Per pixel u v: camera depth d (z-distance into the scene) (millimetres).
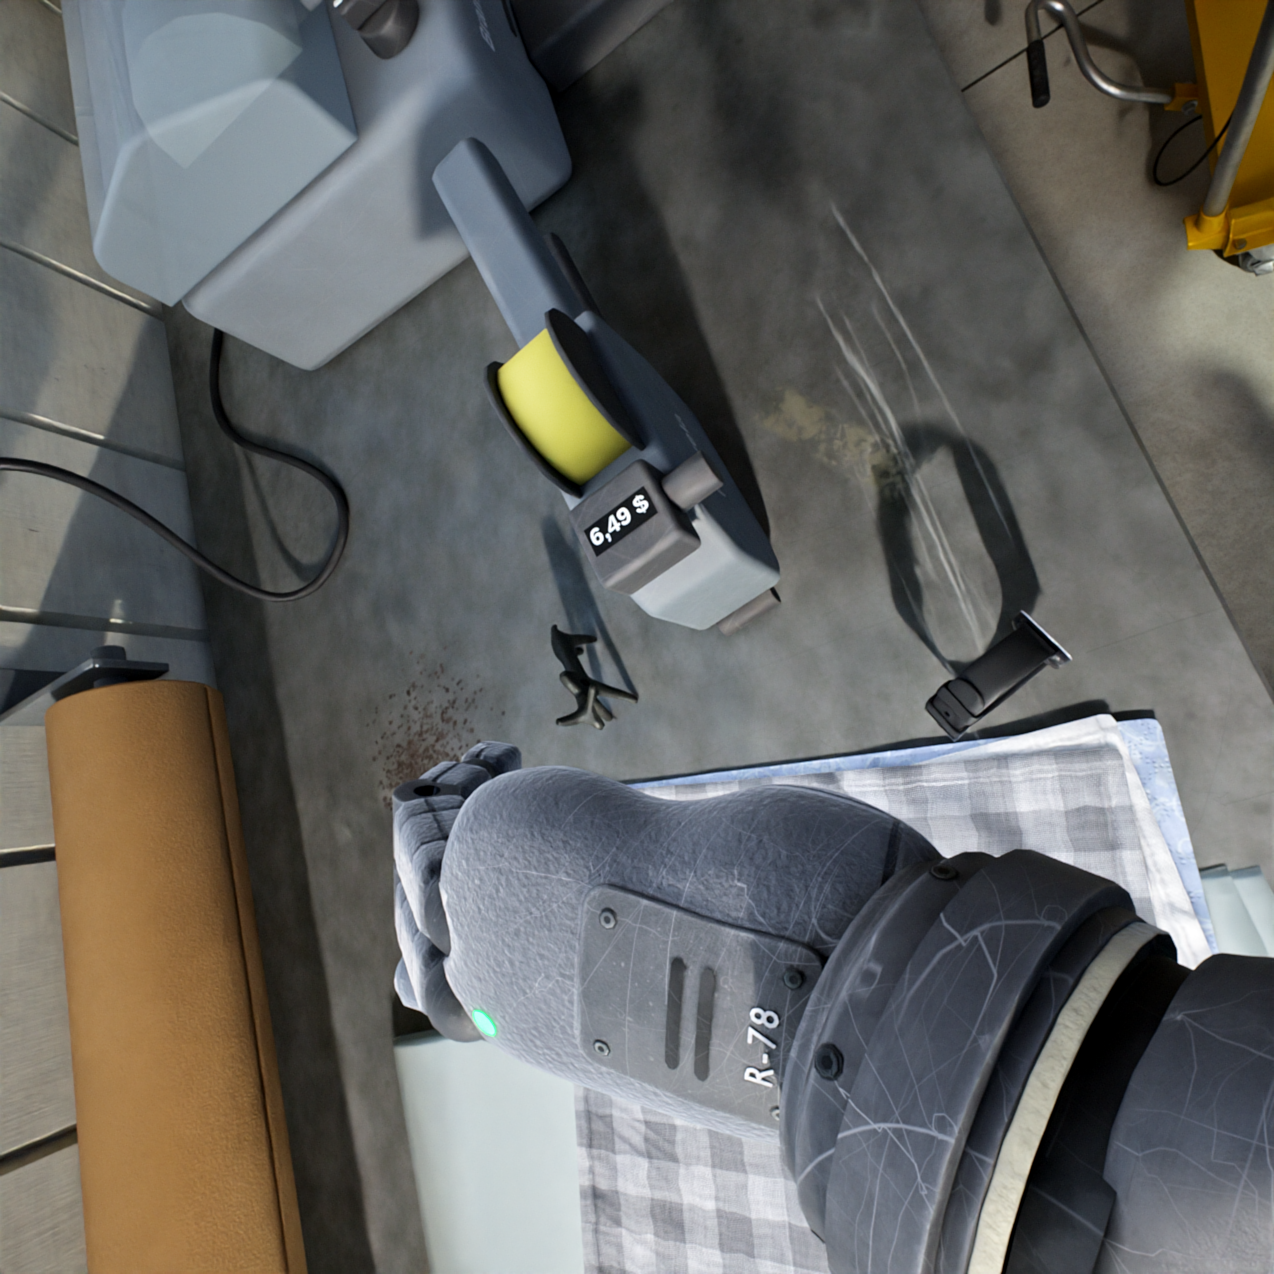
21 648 452
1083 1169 80
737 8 391
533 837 136
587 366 271
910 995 92
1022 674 257
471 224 337
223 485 548
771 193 371
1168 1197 75
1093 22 1148
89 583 501
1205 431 1028
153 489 567
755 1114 123
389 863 438
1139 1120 78
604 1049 131
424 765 433
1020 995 87
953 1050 86
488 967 142
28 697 413
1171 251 1069
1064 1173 81
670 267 393
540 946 135
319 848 466
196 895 370
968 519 314
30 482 492
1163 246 1074
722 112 388
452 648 433
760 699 347
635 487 259
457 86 356
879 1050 91
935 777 305
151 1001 345
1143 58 1111
